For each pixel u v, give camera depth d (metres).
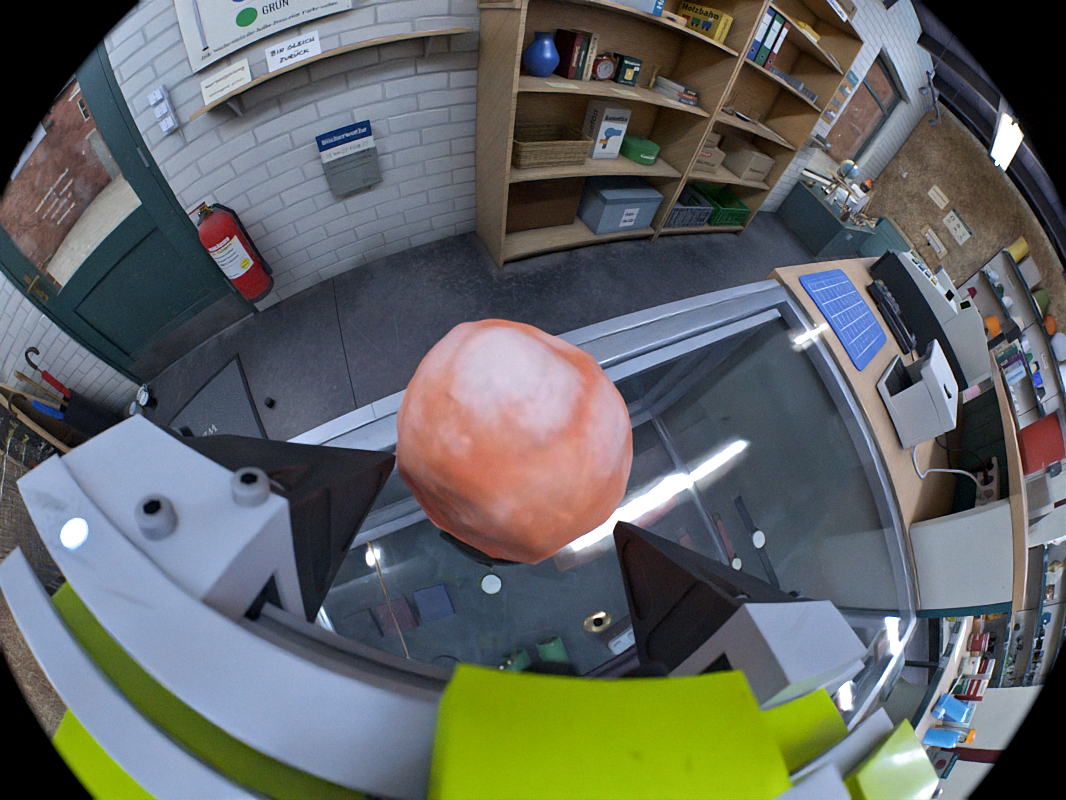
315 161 0.808
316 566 0.053
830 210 1.726
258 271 0.966
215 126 0.421
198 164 0.490
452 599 0.627
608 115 0.939
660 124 1.140
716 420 0.637
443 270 1.440
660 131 1.170
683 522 0.738
